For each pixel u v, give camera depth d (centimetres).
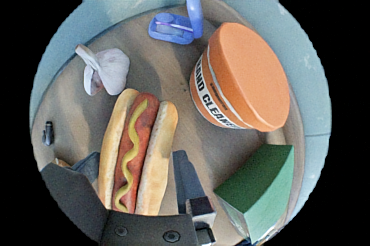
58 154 8.3
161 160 8.1
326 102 5.4
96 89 9.4
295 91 13.6
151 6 12.9
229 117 9.5
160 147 7.9
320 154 8.7
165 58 13.8
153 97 8.5
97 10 6.4
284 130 18.6
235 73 6.3
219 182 13.8
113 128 7.5
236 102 7.1
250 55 7.2
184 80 14.1
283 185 8.9
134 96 8.8
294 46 8.2
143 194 7.1
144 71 12.9
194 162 13.3
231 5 11.9
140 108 7.5
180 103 13.6
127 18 12.6
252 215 7.0
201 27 10.9
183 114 13.6
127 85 12.3
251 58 7.1
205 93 10.3
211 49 7.5
